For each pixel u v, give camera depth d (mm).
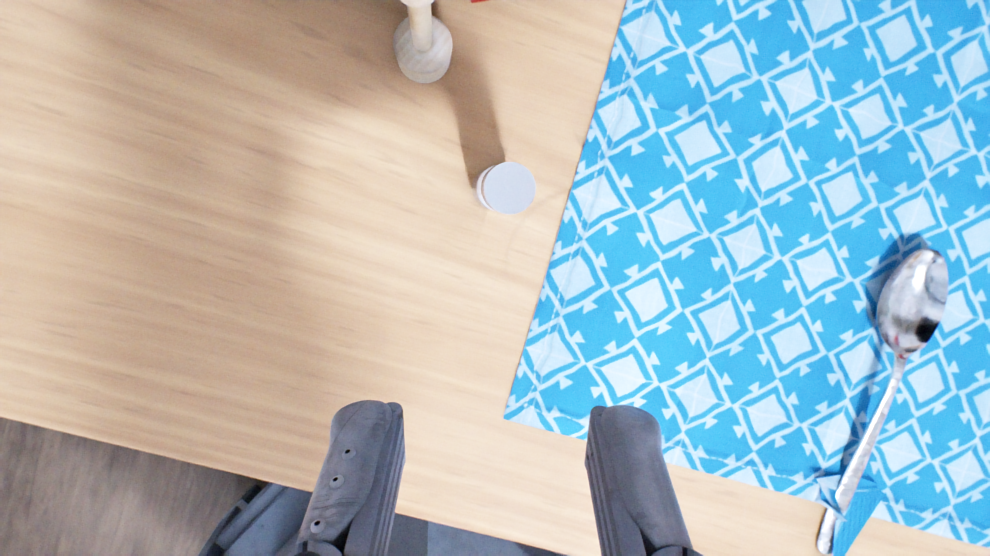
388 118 271
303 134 268
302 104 267
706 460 300
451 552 906
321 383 281
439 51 244
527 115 276
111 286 268
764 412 300
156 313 271
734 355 296
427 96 271
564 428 292
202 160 266
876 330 300
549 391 289
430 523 899
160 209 266
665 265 287
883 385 304
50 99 258
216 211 269
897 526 314
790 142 286
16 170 260
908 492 312
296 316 276
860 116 288
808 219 291
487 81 272
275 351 277
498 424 290
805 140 287
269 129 267
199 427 278
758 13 279
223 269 271
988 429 312
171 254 269
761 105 283
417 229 277
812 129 287
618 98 277
